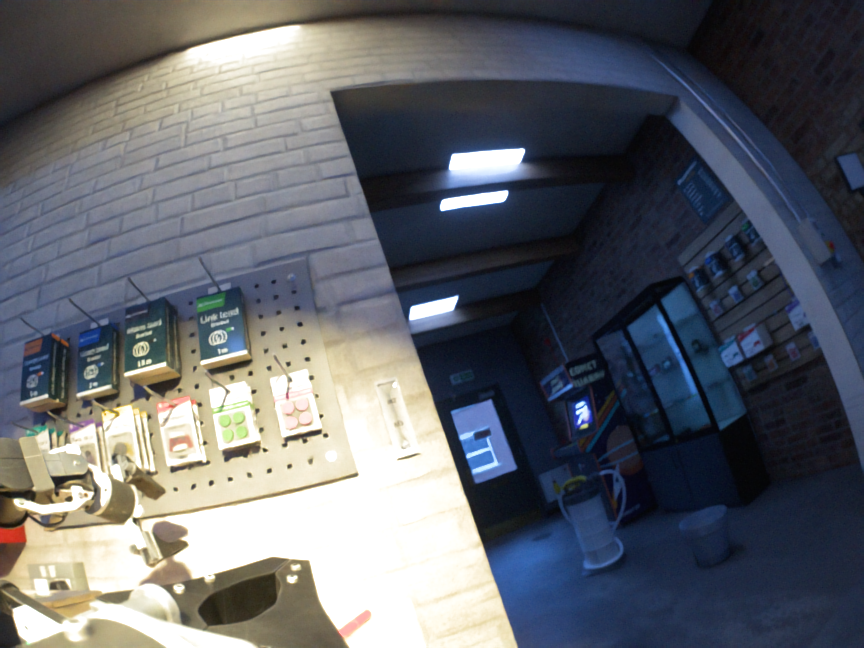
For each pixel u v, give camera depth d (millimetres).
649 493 3147
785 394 1908
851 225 1235
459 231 3389
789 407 1878
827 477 1477
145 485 462
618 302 3579
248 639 77
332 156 977
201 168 931
